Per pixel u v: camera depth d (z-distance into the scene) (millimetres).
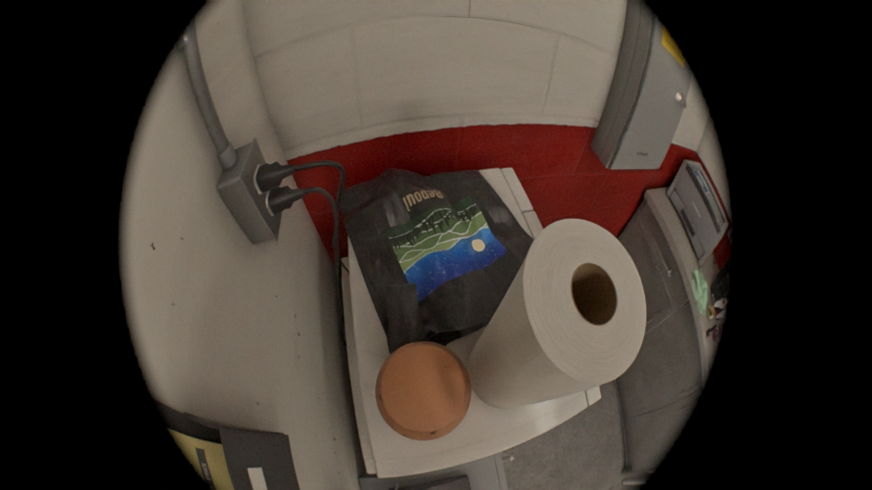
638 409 863
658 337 812
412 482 468
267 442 165
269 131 391
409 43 364
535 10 322
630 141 485
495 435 283
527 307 139
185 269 157
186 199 165
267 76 331
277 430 248
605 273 151
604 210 924
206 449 93
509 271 399
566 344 127
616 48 364
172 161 135
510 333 167
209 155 207
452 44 378
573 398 297
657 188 853
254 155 259
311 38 310
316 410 404
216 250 220
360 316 374
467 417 299
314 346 493
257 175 260
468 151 581
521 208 482
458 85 447
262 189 271
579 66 421
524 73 438
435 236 441
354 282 403
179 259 149
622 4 249
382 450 274
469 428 290
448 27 350
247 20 227
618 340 123
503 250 416
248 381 227
